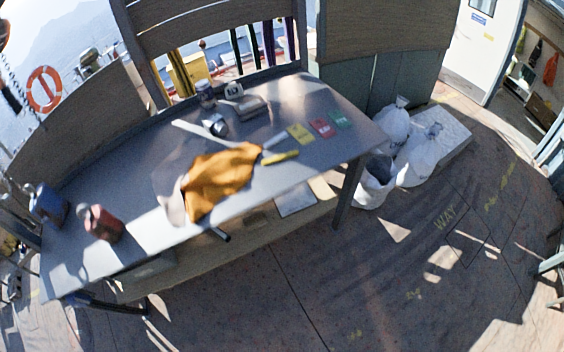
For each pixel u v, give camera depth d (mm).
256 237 1044
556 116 1406
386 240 1226
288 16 828
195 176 513
